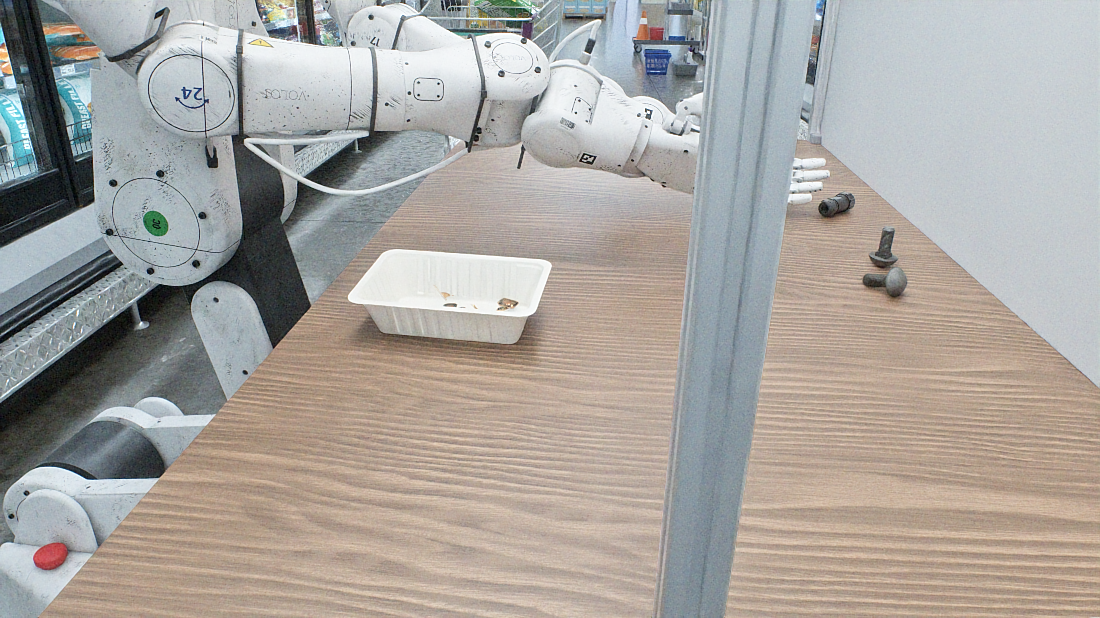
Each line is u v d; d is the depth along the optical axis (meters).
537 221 0.993
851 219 1.020
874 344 0.679
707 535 0.222
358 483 0.489
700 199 0.180
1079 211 0.647
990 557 0.432
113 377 2.177
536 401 0.584
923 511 0.469
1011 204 0.759
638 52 10.574
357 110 0.716
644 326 0.708
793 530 0.453
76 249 2.257
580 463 0.512
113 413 1.164
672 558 0.221
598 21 0.769
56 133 2.256
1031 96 0.730
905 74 1.050
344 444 0.528
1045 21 0.709
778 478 0.499
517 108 0.767
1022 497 0.482
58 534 1.004
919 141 0.994
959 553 0.435
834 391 0.603
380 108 0.721
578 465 0.510
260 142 0.697
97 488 1.014
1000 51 0.792
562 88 0.769
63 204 2.301
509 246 0.904
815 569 0.423
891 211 1.057
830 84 1.410
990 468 0.510
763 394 0.597
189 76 0.646
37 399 2.060
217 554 0.428
